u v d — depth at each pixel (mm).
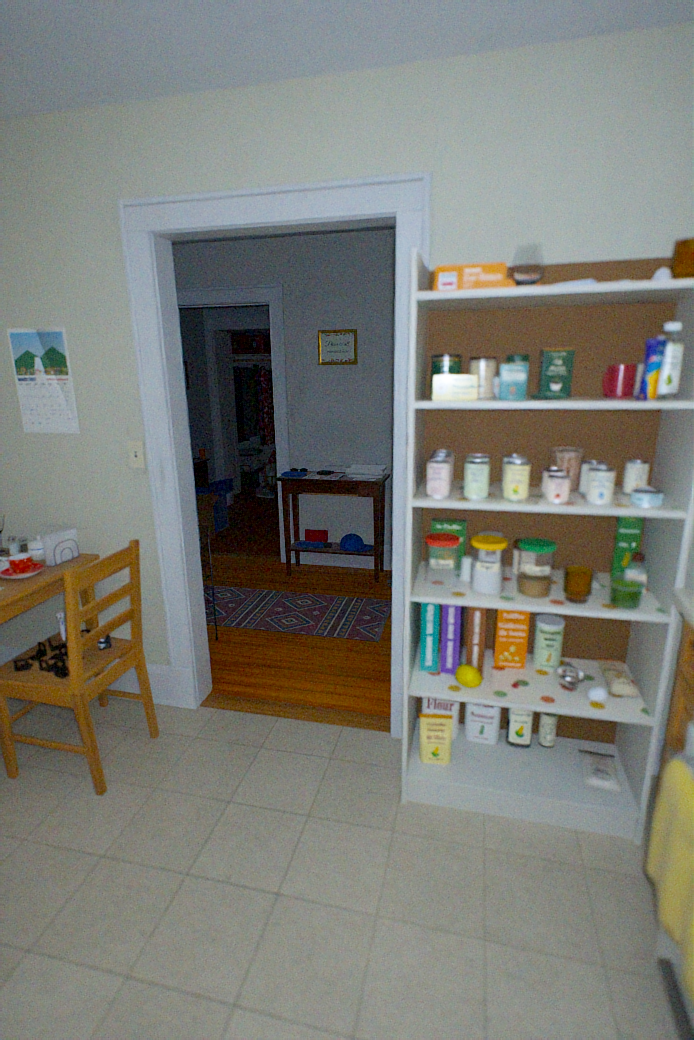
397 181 1778
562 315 1762
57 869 1748
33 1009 1370
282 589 3958
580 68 1613
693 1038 1121
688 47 1546
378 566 4026
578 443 1853
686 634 1542
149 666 2576
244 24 1511
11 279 2218
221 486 6322
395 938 1522
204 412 6686
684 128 1594
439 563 1771
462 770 1982
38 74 1755
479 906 1610
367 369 3966
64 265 2149
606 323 1739
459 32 1558
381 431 4062
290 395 4151
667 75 1572
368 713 2513
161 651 2546
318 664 2938
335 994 1390
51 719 2503
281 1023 1331
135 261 2060
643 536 1884
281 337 4019
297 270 3896
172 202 1972
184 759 2231
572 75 1621
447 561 1767
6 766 2127
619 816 1823
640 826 1793
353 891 1659
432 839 1838
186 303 4127
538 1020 1332
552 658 1959
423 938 1522
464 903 1619
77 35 1556
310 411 4148
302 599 3766
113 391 2246
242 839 1847
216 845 1825
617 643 2004
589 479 1616
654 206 1659
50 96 1892
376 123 1771
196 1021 1338
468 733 2135
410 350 1563
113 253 2090
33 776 2151
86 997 1393
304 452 4246
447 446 1957
